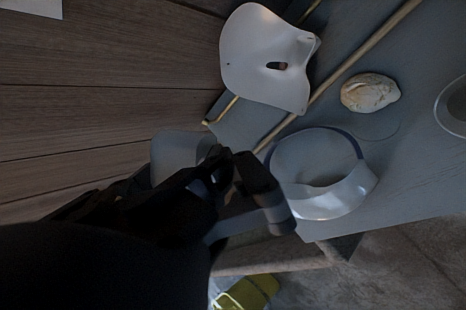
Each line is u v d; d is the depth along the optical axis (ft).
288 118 1.147
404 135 0.865
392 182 0.944
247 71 1.112
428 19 0.726
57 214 0.382
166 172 0.513
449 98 0.749
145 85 1.091
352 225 1.127
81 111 1.056
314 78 1.031
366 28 0.843
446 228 3.117
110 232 0.169
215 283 8.676
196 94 1.403
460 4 0.671
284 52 1.004
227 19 0.985
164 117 1.473
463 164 0.776
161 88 1.190
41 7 0.570
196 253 0.207
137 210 0.254
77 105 0.990
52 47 0.719
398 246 3.626
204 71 1.214
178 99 1.357
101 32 0.751
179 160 0.495
